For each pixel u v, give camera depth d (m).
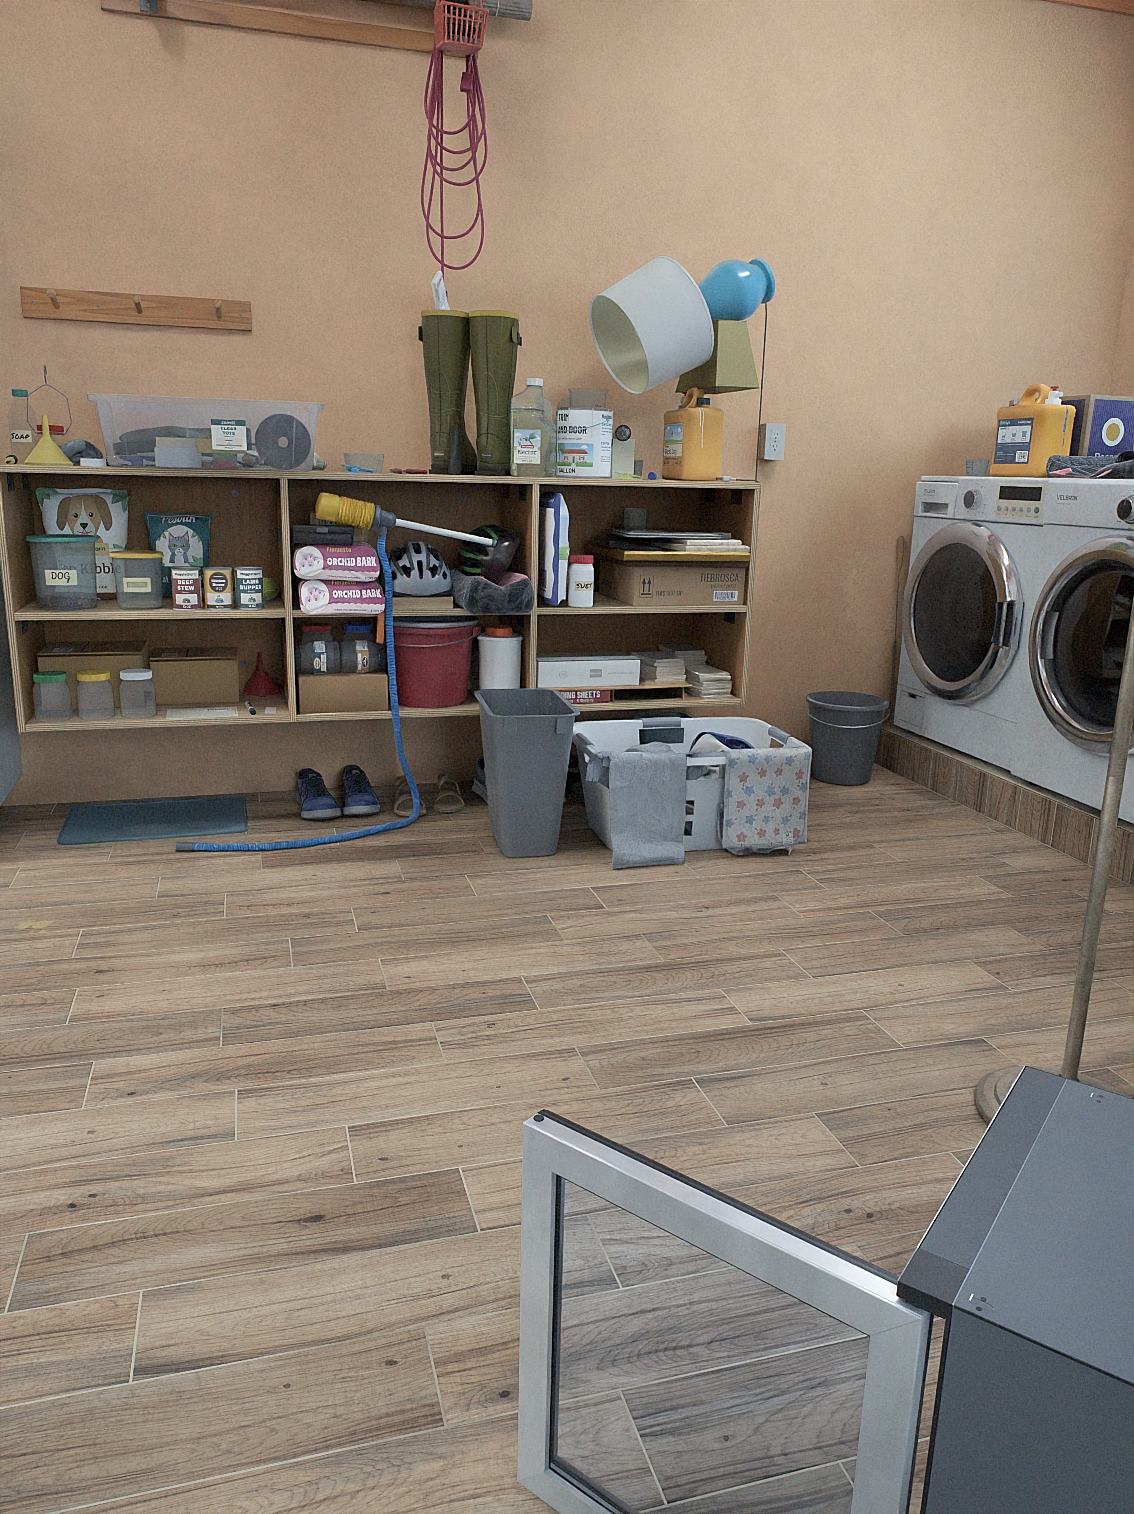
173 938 2.449
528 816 2.975
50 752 3.343
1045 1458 0.779
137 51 2.967
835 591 3.960
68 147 2.977
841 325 3.720
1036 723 3.259
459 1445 1.198
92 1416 1.222
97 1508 1.115
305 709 3.121
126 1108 1.803
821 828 3.337
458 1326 1.364
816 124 3.530
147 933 2.472
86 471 2.801
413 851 3.042
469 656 3.281
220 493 3.292
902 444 3.892
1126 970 2.414
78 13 2.910
